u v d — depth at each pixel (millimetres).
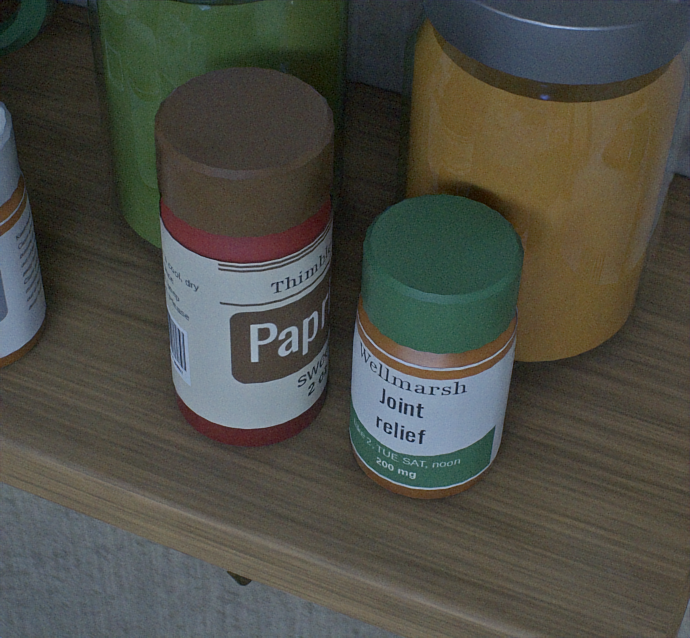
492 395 390
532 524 409
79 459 421
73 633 942
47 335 454
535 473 421
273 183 356
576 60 365
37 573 908
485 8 365
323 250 386
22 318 436
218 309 385
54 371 444
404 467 404
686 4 369
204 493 414
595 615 388
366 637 801
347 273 476
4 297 425
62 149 517
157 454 423
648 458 426
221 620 852
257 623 838
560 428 433
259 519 408
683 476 421
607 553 402
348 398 440
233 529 406
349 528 407
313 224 378
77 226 489
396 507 412
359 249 484
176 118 367
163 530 419
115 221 491
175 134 362
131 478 417
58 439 426
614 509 413
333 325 460
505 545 404
